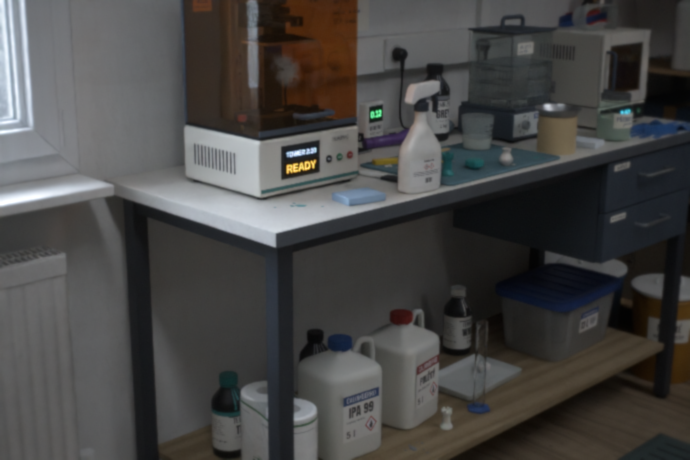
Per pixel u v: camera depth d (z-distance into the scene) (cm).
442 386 291.7
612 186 280.7
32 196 215.3
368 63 287.5
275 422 214.2
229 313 276.3
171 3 244.3
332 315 304.2
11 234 227.7
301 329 296.4
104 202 242.6
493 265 354.7
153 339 260.5
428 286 332.5
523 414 279.8
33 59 220.8
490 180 240.8
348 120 233.1
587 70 299.8
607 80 299.2
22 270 217.9
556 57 306.4
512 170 249.7
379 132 287.9
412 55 299.2
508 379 299.1
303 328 296.9
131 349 250.8
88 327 246.4
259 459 235.5
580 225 286.9
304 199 222.3
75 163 235.2
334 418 249.3
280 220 206.0
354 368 251.3
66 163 233.6
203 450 259.3
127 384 257.7
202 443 262.9
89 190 221.9
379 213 216.5
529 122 282.4
